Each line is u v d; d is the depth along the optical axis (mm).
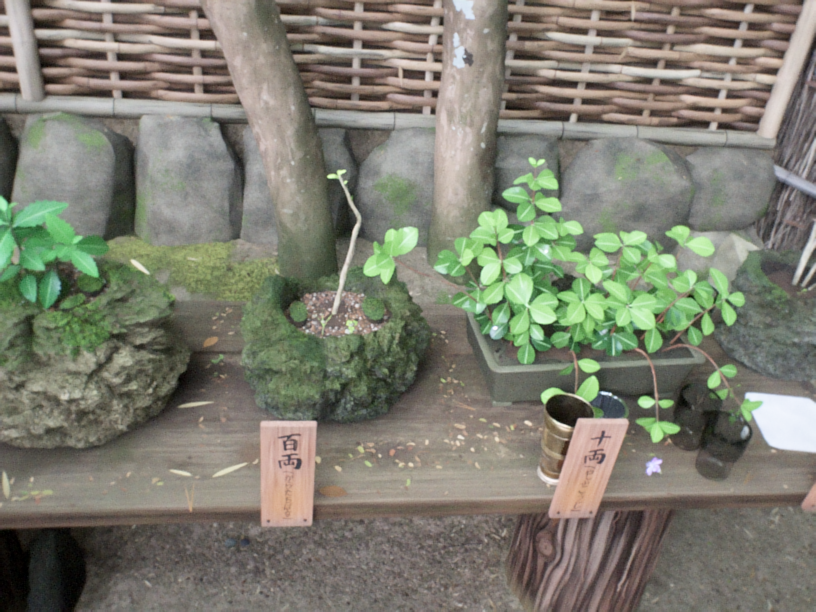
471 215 2307
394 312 1466
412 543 2063
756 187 2622
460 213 2298
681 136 2622
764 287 1651
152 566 1925
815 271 1770
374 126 2474
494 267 1379
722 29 2457
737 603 1995
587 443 1251
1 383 1209
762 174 2604
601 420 1234
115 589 1860
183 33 2310
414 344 1479
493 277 1371
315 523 2066
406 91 2485
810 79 2557
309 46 2359
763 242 2907
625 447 1469
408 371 1482
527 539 1828
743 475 1435
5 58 2253
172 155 2314
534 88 2519
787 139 2674
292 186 2148
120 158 2328
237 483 1301
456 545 2060
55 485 1262
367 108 2463
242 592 1882
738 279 1710
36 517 1220
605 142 2587
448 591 1949
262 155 2134
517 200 1374
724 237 2720
